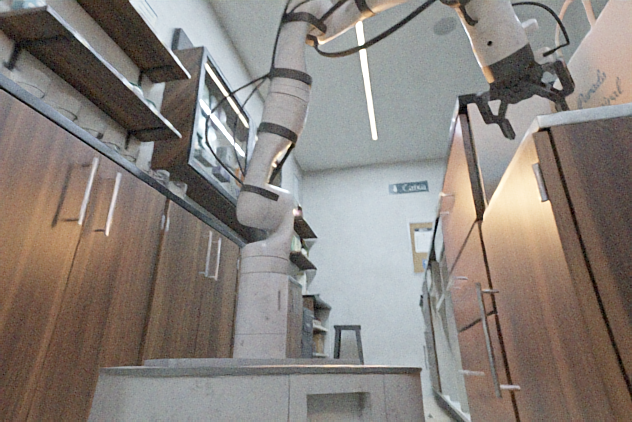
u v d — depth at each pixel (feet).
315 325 12.637
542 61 2.260
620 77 2.068
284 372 1.497
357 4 2.405
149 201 4.426
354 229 16.077
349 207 16.506
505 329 2.361
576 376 1.461
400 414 1.751
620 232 1.418
